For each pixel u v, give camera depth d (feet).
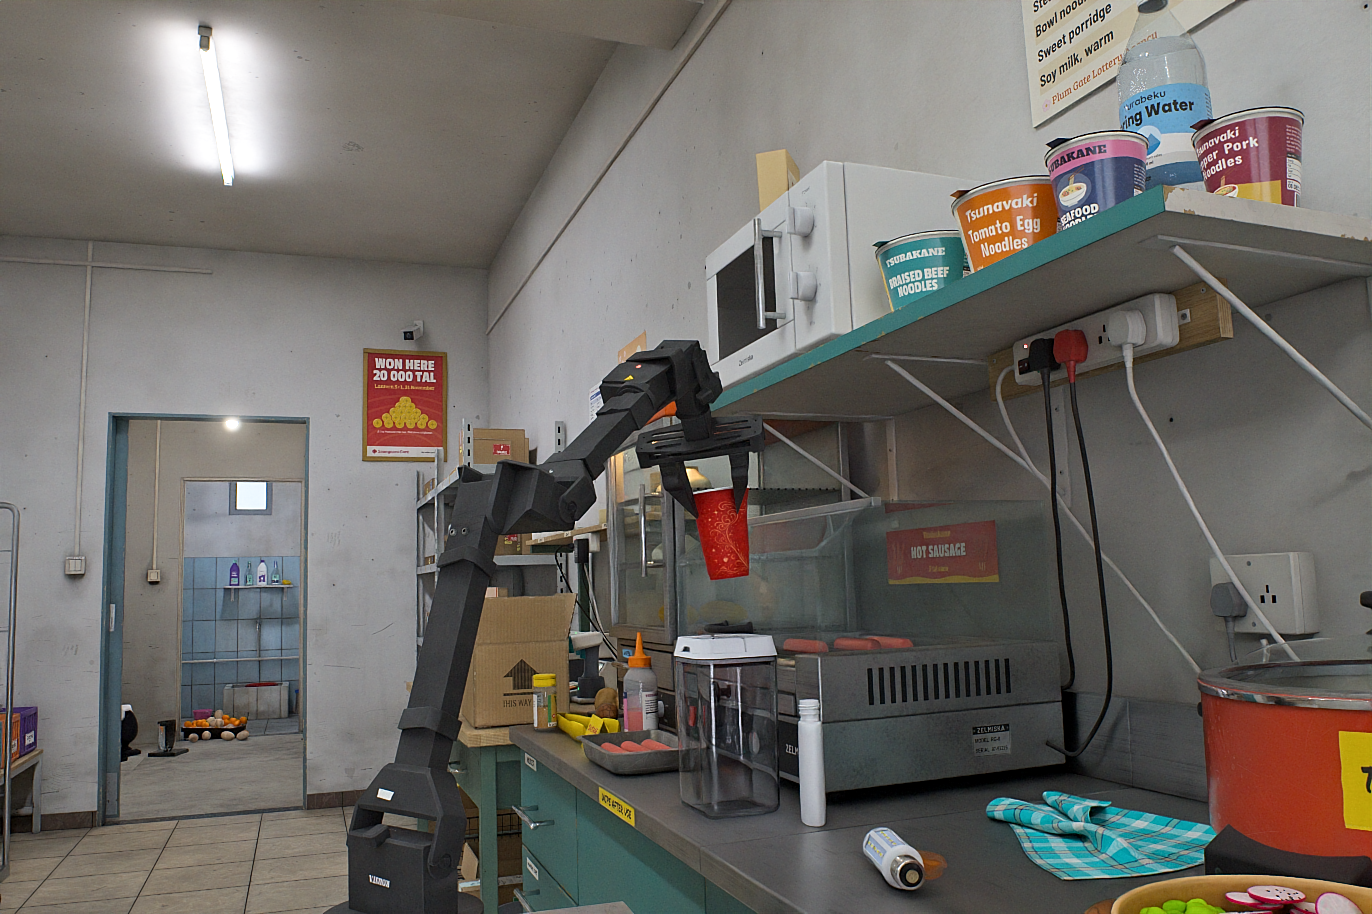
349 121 13.192
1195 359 3.962
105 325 17.112
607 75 11.934
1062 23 4.654
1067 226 3.240
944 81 5.573
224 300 17.843
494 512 2.788
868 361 4.472
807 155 7.111
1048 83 4.746
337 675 17.752
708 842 3.481
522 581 15.854
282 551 32.284
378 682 17.979
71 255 17.049
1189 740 3.836
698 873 3.612
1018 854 3.187
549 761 5.511
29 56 11.193
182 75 11.808
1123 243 2.938
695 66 9.203
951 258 4.046
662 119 10.044
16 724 14.767
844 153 6.618
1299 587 3.425
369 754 17.776
